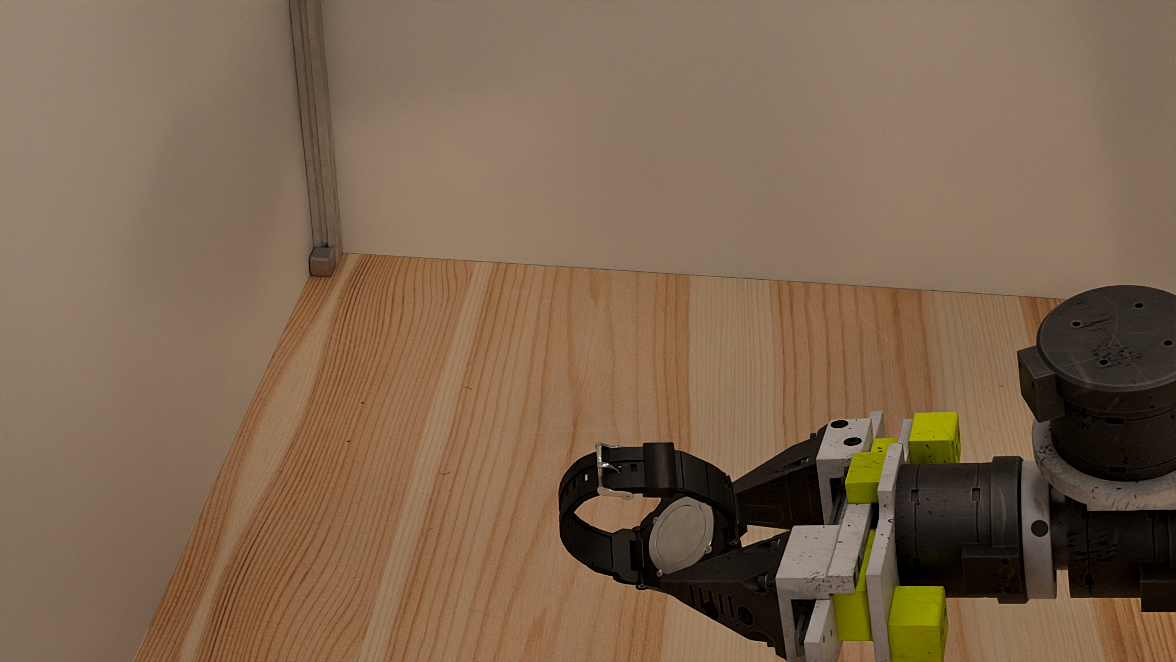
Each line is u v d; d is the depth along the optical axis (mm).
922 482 634
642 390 1153
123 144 851
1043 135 1181
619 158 1230
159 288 924
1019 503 612
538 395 1146
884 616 592
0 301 713
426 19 1178
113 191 841
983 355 1196
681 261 1280
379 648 933
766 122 1199
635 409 1134
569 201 1258
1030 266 1249
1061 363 558
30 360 750
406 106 1223
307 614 956
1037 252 1241
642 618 957
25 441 750
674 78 1186
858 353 1196
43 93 743
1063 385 556
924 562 625
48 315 767
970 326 1229
